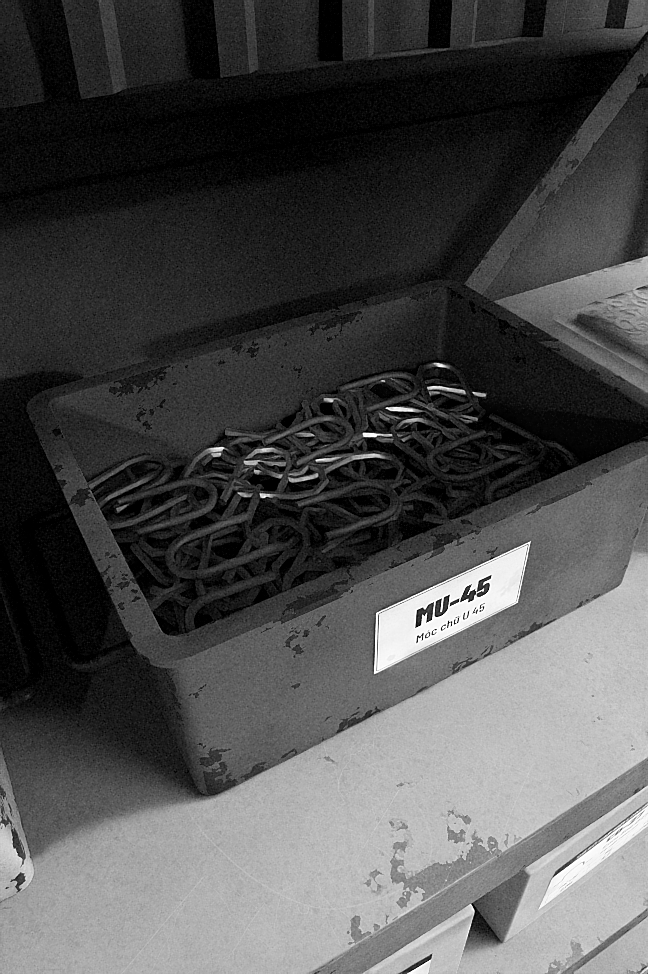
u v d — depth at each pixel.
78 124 0.538
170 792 0.360
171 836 0.343
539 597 0.406
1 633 0.440
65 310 0.593
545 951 0.651
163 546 0.425
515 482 0.439
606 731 0.379
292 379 0.492
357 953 0.313
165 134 0.552
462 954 0.652
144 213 0.581
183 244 0.612
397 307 0.502
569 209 0.803
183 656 0.275
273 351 0.472
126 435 0.453
